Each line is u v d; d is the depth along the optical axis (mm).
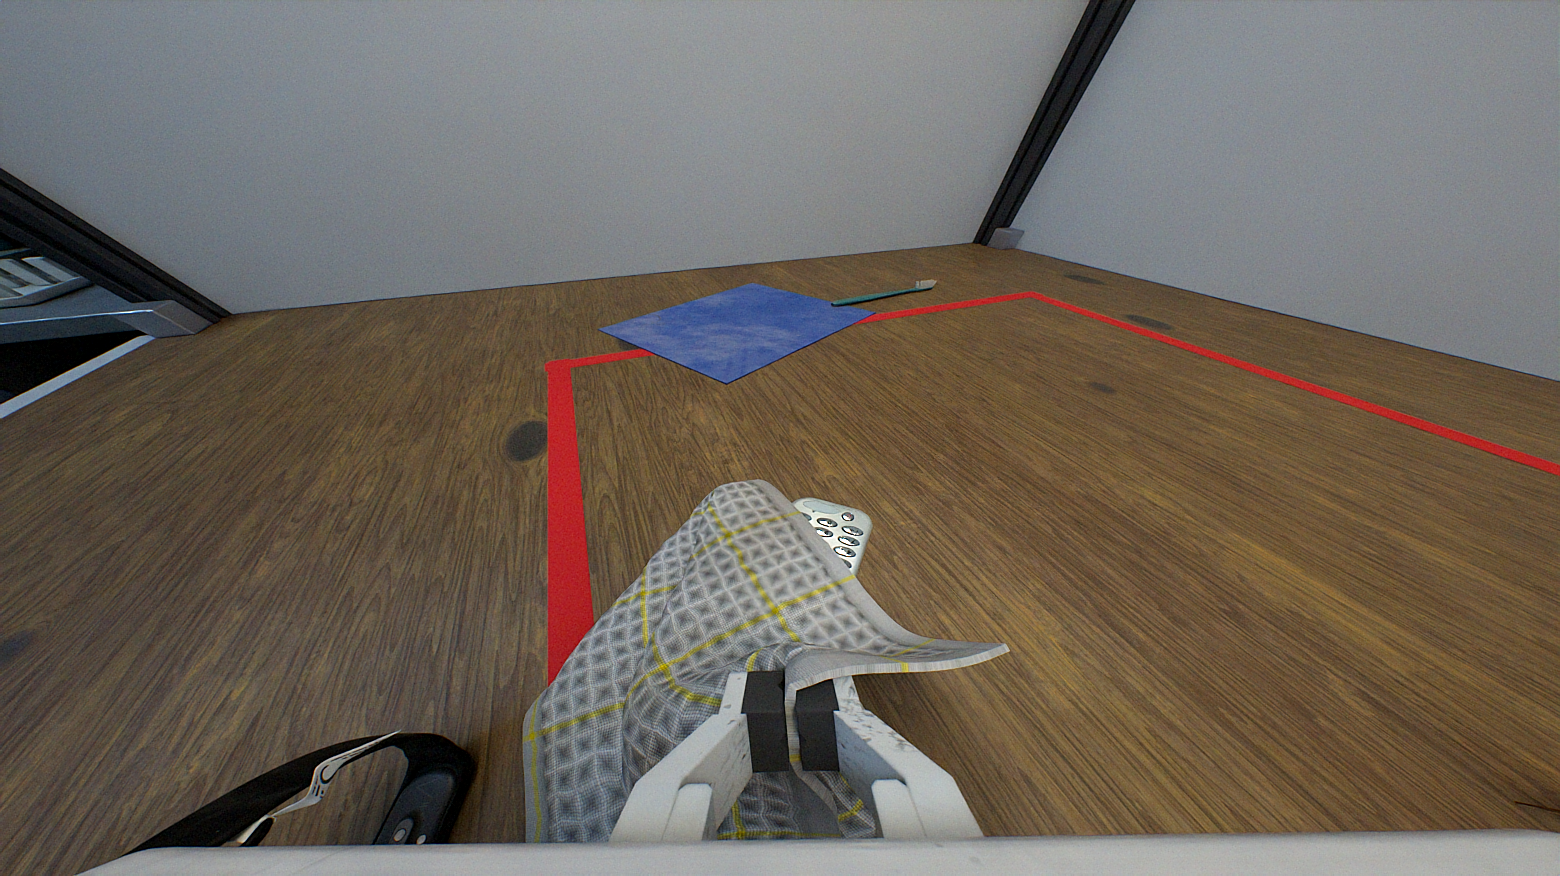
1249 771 123
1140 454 243
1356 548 188
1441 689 140
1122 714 135
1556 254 294
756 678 85
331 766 83
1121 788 120
